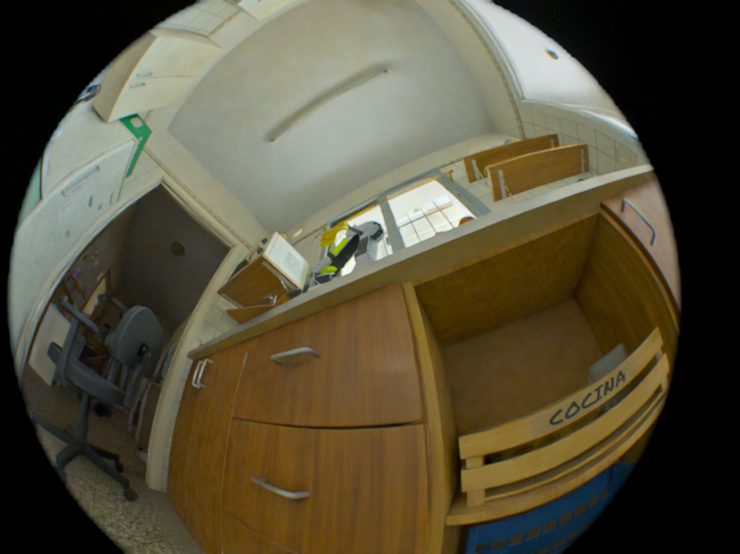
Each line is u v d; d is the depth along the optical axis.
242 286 1.048
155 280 2.802
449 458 0.200
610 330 0.172
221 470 0.301
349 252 0.720
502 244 0.272
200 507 0.245
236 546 0.145
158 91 0.325
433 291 0.352
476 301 0.370
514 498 0.095
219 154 1.396
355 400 0.263
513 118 0.723
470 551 0.115
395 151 1.458
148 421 0.990
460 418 0.396
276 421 0.314
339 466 0.211
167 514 0.256
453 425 0.317
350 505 0.166
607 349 0.181
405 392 0.231
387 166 1.582
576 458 0.075
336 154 1.511
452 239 0.278
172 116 0.884
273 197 1.843
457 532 0.163
